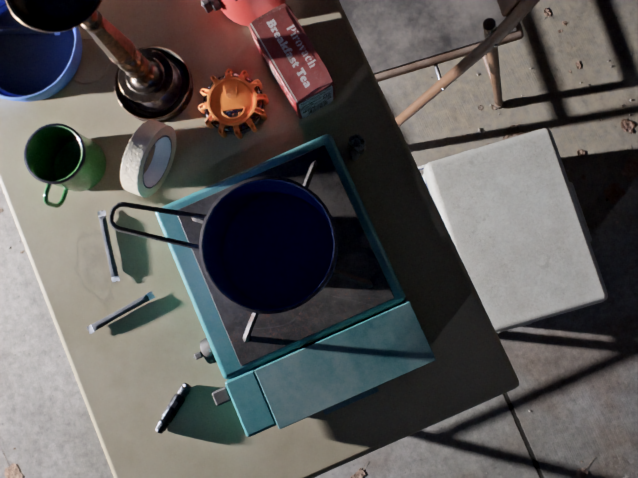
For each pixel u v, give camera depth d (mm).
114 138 867
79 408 1549
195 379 828
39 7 583
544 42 1587
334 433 812
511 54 1588
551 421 1491
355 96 856
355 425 811
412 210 836
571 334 1509
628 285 1515
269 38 790
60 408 1551
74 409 1549
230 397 759
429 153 1572
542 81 1577
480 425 1498
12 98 845
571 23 1588
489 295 1203
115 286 846
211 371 828
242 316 756
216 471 814
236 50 872
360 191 843
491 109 1576
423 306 823
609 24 1583
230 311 758
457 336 817
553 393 1497
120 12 886
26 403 1557
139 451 821
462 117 1577
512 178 1224
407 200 838
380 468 1499
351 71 860
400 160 844
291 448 812
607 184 1542
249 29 874
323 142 775
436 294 824
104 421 828
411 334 732
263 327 754
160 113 860
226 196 628
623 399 1488
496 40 960
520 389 1502
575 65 1577
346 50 864
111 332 839
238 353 752
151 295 838
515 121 1569
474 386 809
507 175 1225
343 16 870
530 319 1197
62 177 861
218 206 632
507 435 1493
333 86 794
